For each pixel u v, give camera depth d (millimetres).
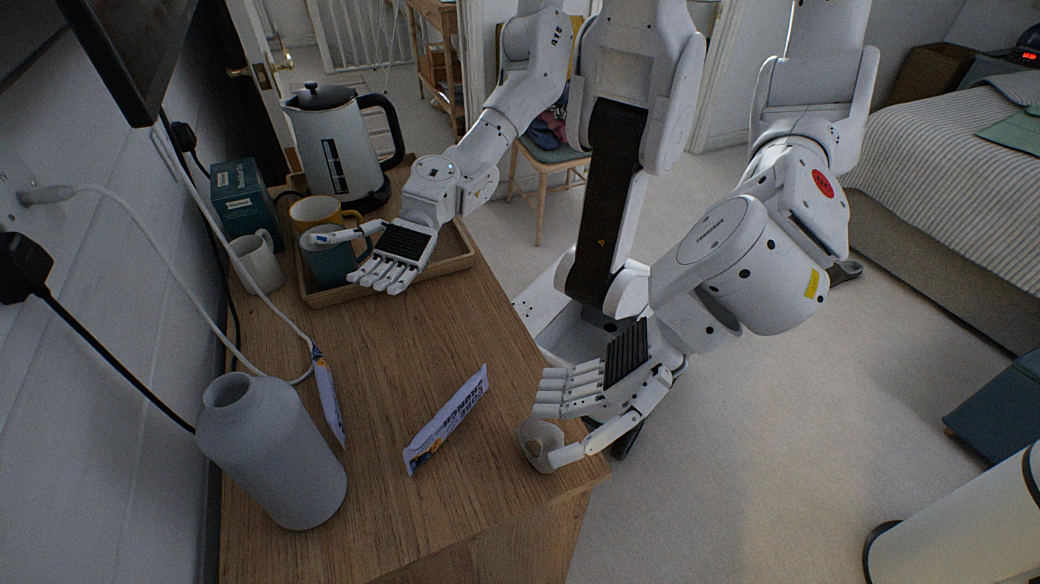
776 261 338
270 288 773
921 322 1867
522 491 538
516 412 615
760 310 355
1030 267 1535
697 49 744
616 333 1522
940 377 1665
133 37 371
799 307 347
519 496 534
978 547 894
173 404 548
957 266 1786
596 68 827
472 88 2060
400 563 482
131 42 364
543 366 672
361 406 620
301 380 646
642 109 846
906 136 1796
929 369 1692
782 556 1230
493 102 816
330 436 587
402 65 4147
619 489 1361
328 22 4524
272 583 467
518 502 529
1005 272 1592
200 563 505
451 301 769
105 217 520
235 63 1650
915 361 1719
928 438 1486
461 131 3074
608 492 1354
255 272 742
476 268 831
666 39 723
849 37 528
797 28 559
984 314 1747
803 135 474
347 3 4485
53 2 541
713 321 371
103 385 429
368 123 3215
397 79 3880
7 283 322
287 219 939
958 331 1832
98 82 599
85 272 453
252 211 788
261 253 736
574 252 1187
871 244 2072
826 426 1517
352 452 572
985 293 1726
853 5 525
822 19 537
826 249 365
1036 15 2746
